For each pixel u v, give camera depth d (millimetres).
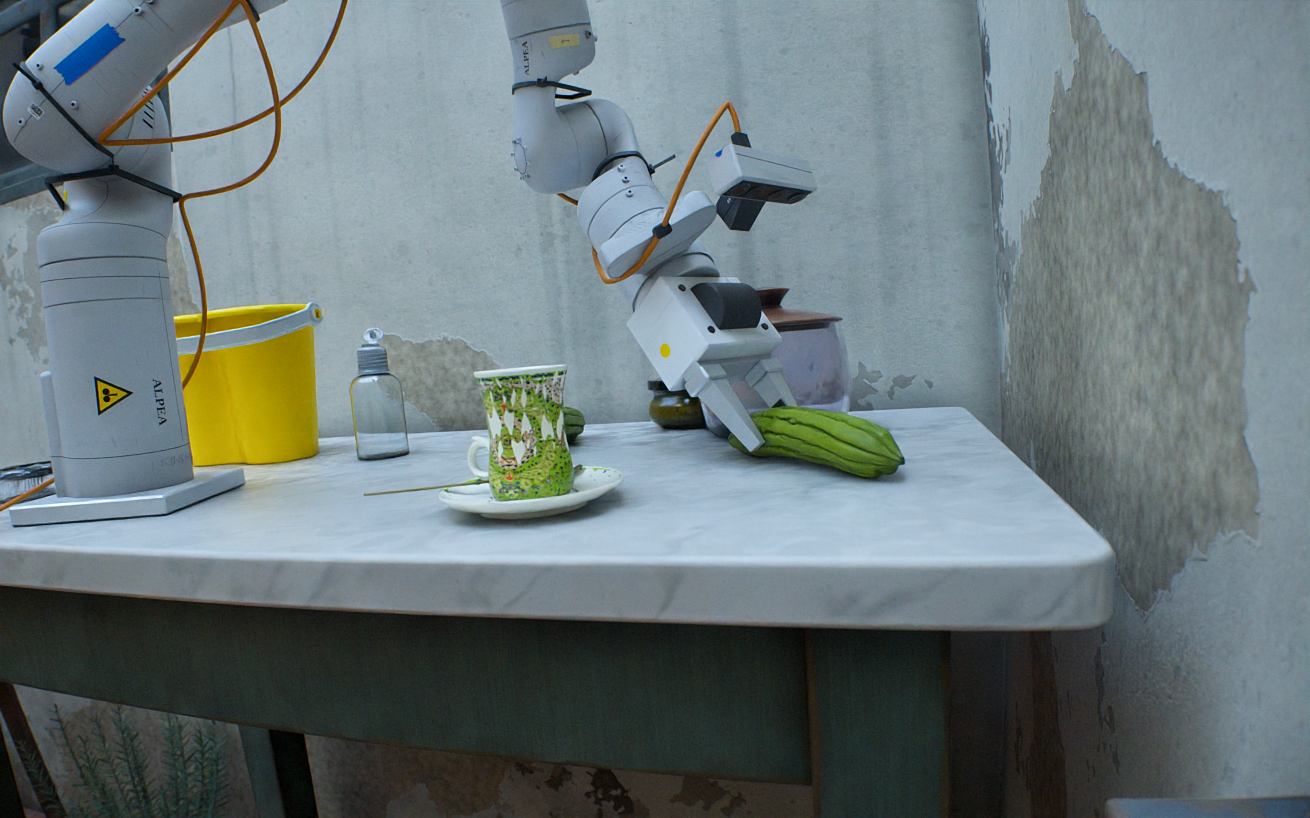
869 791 349
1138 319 357
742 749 388
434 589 353
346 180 1000
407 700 445
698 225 548
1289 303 213
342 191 1004
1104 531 433
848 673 344
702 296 550
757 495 427
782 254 850
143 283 537
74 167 509
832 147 820
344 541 396
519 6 588
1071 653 519
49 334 518
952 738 864
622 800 1001
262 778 1008
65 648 538
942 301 808
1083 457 476
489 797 1063
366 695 454
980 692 848
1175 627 320
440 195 963
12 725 1040
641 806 994
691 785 968
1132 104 337
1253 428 243
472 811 1075
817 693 350
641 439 724
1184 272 296
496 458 427
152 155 564
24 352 1238
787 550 314
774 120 834
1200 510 291
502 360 968
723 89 845
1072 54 428
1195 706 295
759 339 565
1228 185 248
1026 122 578
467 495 453
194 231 1088
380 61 964
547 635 412
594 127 631
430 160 961
